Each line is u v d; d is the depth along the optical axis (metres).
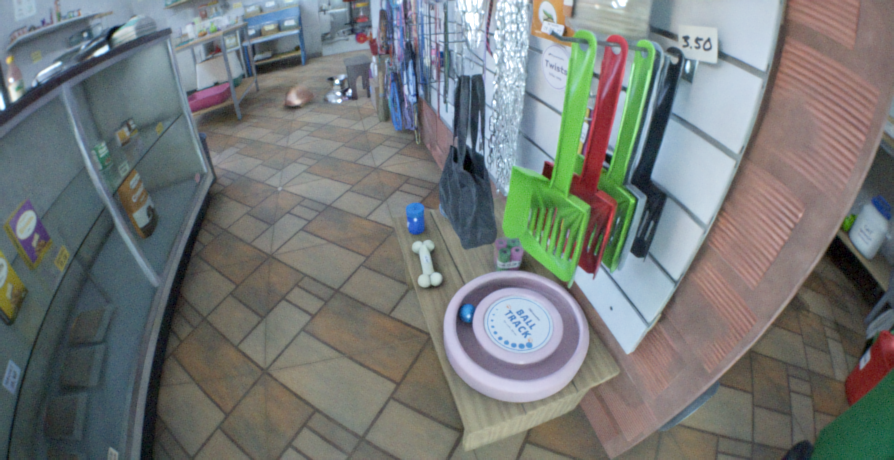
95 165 0.595
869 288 0.941
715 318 0.383
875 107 0.110
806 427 0.578
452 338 0.619
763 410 0.680
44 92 0.343
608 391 0.672
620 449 0.639
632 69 0.304
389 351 0.945
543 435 0.752
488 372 0.566
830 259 1.156
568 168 0.347
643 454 0.677
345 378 0.876
